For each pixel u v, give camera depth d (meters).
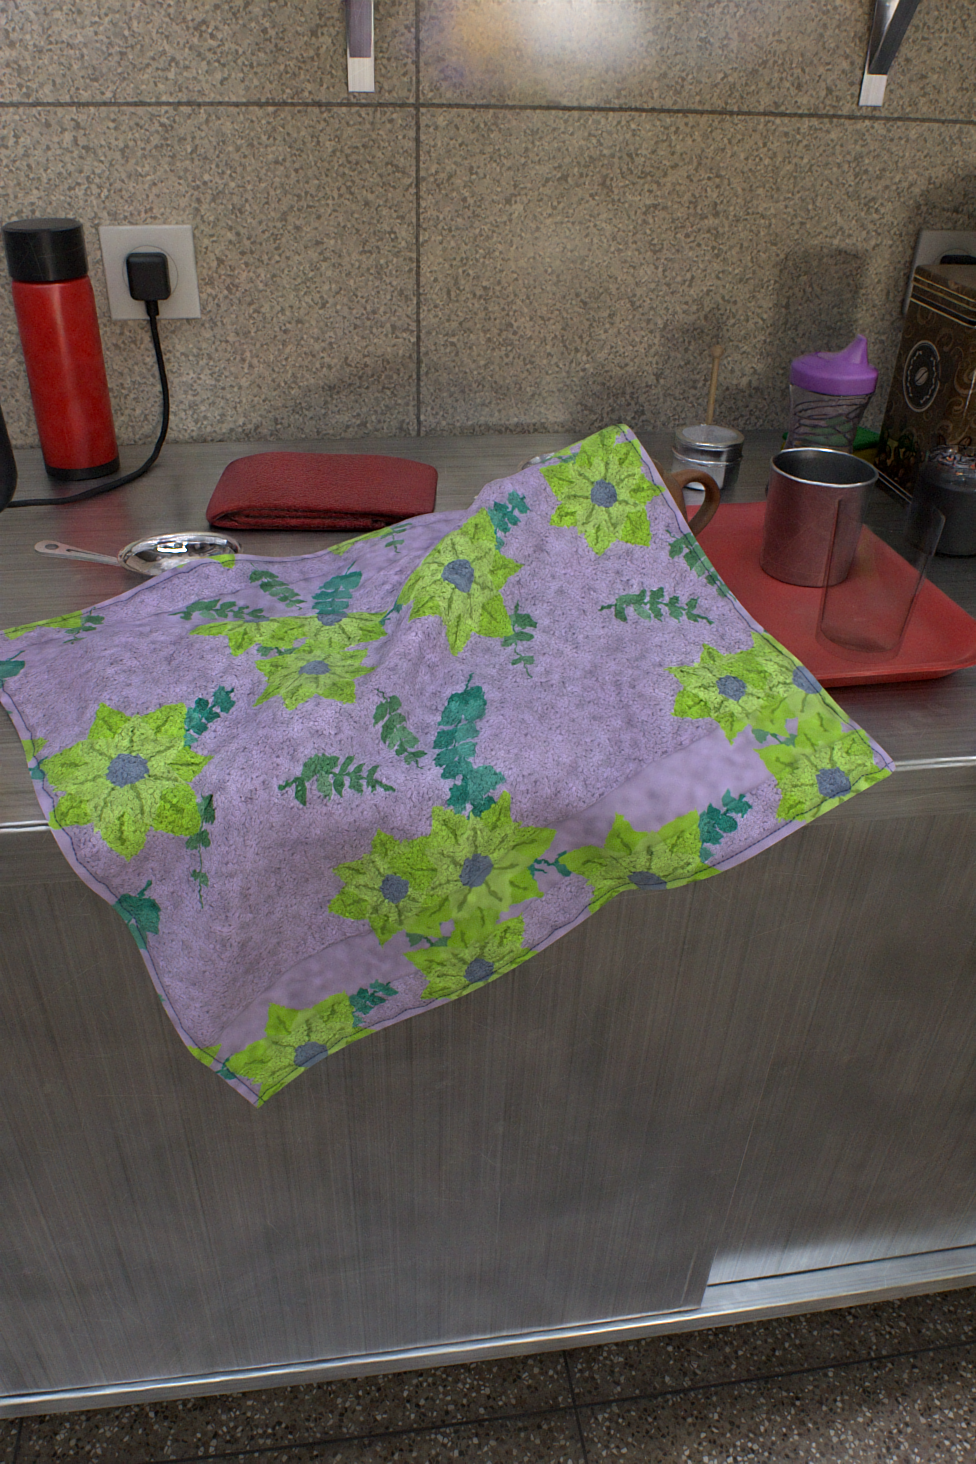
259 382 1.060
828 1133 0.947
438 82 0.936
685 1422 1.145
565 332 1.076
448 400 1.097
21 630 0.733
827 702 0.658
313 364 1.058
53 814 0.569
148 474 0.992
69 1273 0.865
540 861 0.630
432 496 0.938
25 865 0.584
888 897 0.785
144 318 1.001
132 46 0.887
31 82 0.891
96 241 0.967
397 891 0.617
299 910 0.629
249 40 0.898
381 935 0.637
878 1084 0.917
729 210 1.032
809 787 0.619
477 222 1.006
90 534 0.878
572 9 0.919
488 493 0.713
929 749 0.647
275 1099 0.778
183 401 1.059
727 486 0.989
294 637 0.678
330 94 0.929
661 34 0.939
